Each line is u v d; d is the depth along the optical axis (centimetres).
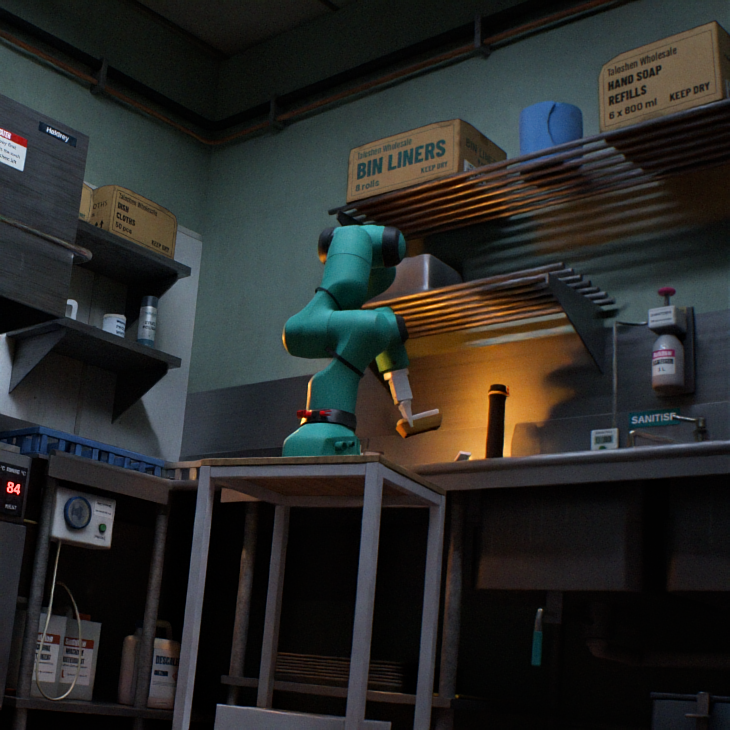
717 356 281.5
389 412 364.7
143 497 327.6
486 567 252.4
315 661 297.7
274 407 406.4
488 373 338.1
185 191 457.5
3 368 389.9
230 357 431.1
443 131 330.7
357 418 374.8
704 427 271.2
